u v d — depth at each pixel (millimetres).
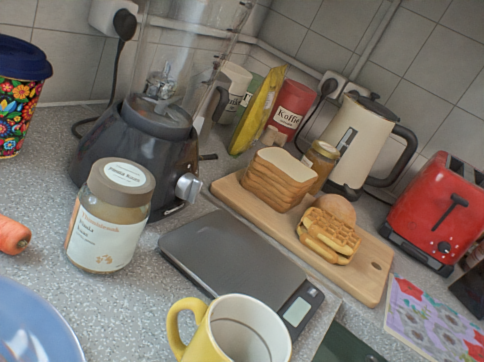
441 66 994
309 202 804
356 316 593
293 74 1184
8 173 518
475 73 963
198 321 343
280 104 1077
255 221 665
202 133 832
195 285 491
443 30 975
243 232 602
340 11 1081
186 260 493
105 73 788
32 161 561
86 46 711
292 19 1149
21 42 514
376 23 1044
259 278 525
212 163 803
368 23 1054
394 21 1023
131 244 432
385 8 1026
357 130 875
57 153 603
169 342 370
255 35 1201
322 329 522
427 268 816
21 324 337
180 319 437
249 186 729
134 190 397
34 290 391
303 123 1202
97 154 513
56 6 619
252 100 827
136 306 426
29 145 590
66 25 653
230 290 481
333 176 914
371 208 969
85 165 523
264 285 517
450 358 584
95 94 799
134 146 496
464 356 603
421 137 1052
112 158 430
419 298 694
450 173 769
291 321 488
